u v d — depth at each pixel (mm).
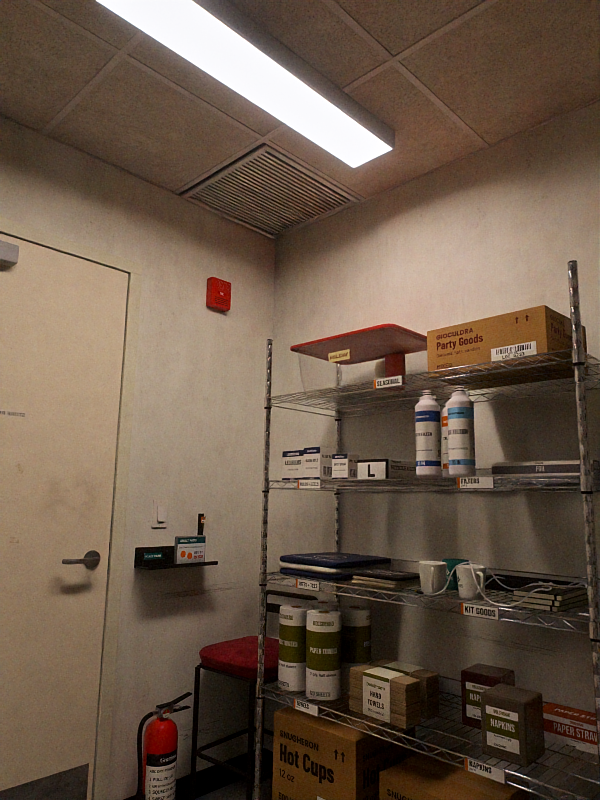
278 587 2805
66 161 2351
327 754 1975
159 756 2178
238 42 1713
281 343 3022
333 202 2753
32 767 2026
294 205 2787
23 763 2007
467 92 2016
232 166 2468
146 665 2368
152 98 2076
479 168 2341
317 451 2209
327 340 2218
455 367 1777
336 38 1792
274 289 3118
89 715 2185
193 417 2661
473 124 2185
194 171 2533
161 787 2164
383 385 1951
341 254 2809
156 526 2461
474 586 1702
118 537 2327
